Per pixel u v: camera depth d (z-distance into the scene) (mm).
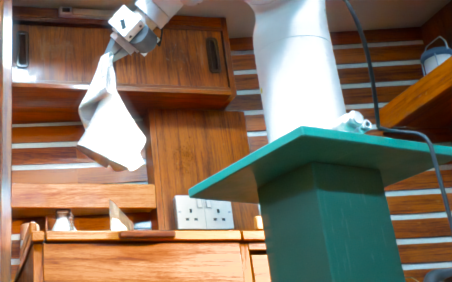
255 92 1939
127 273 1142
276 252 771
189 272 1161
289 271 747
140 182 1843
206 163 1811
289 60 815
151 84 1766
